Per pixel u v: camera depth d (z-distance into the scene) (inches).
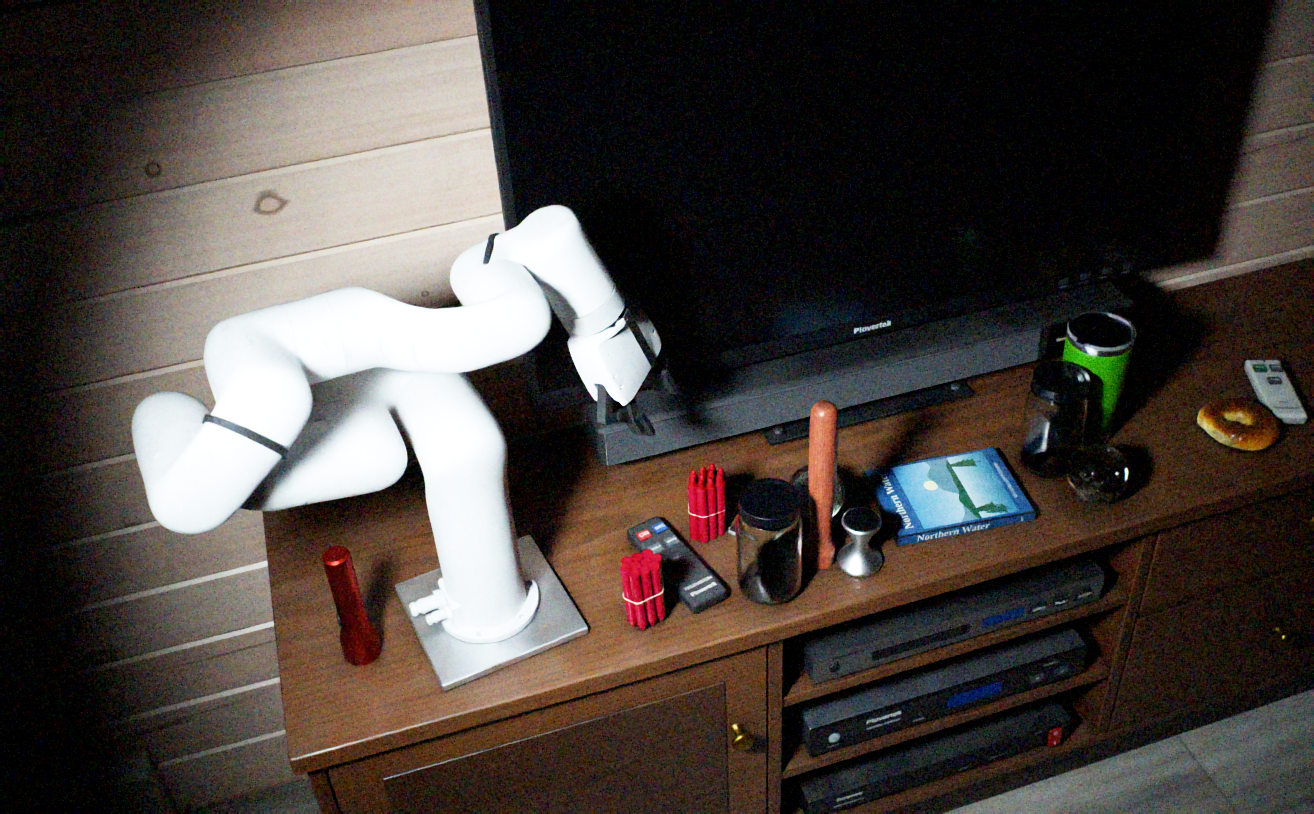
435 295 66.69
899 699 69.99
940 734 75.67
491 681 59.57
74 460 65.74
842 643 65.87
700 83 58.60
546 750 62.11
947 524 65.30
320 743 57.25
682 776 66.60
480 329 49.53
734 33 57.69
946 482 67.81
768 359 70.91
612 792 65.59
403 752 59.30
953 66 62.15
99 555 69.52
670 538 65.18
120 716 76.53
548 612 62.16
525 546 65.87
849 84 60.98
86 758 77.62
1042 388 65.26
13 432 63.78
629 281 63.59
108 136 56.97
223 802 83.50
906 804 75.01
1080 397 65.07
